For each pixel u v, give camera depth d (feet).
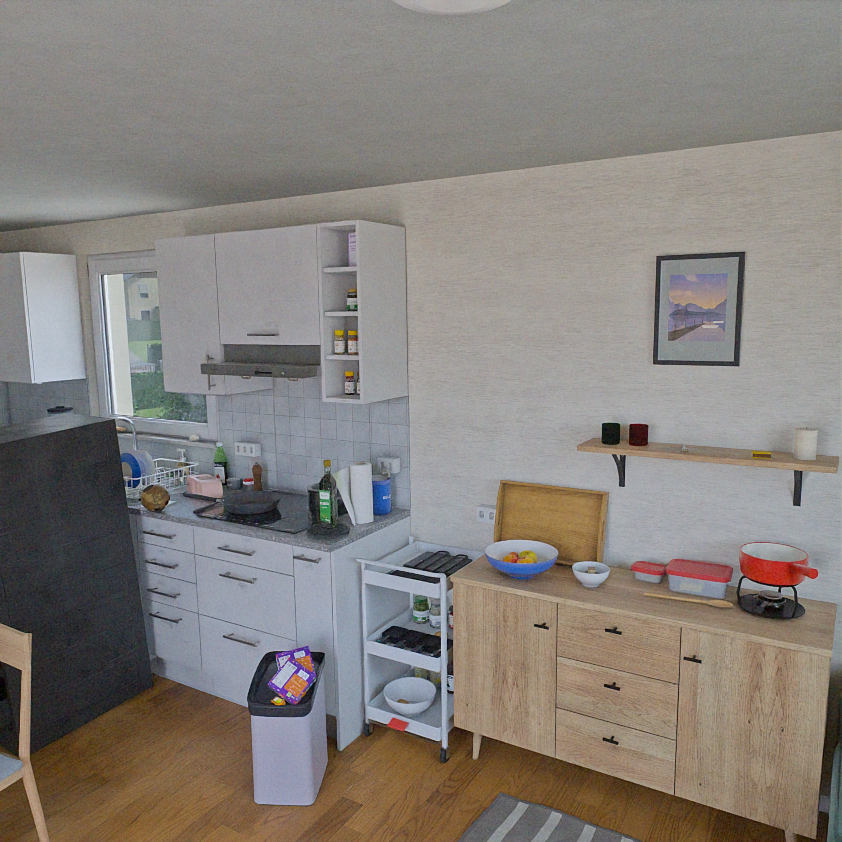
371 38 4.992
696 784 8.182
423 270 10.658
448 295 10.503
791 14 4.686
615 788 9.292
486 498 10.635
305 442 12.234
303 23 4.716
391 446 11.344
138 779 9.612
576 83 6.051
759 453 8.190
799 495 8.443
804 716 7.499
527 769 9.702
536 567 9.013
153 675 12.384
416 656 9.774
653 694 8.297
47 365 14.312
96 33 4.833
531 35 4.980
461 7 3.847
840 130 7.807
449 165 9.375
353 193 11.101
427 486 11.133
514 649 9.151
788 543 8.629
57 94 6.144
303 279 10.326
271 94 6.232
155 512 11.374
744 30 4.945
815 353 8.217
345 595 10.015
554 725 9.006
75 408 15.375
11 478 9.660
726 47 5.264
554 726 9.007
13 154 8.378
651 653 8.244
